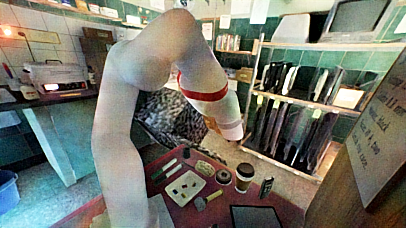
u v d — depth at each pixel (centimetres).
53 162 152.9
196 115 176.7
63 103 127.8
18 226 122.2
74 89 141.5
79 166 152.0
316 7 177.5
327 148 179.4
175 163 69.0
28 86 117.3
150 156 198.8
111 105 34.0
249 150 217.1
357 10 131.5
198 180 60.0
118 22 193.5
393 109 23.9
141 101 185.5
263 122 198.1
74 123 137.7
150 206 41.2
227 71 238.1
